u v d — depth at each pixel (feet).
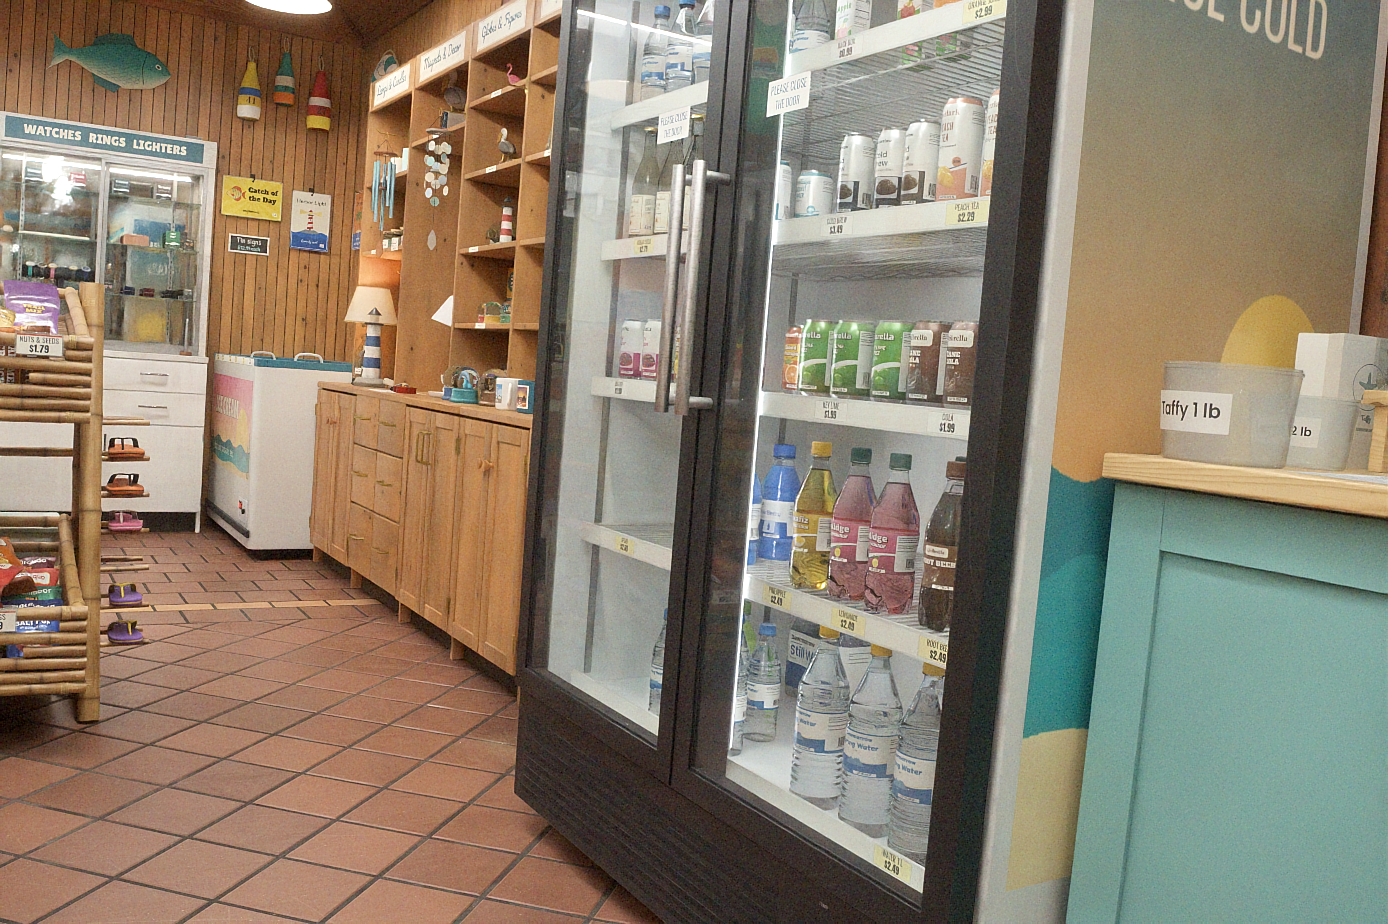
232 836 7.336
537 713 7.670
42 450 10.058
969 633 4.363
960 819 4.382
